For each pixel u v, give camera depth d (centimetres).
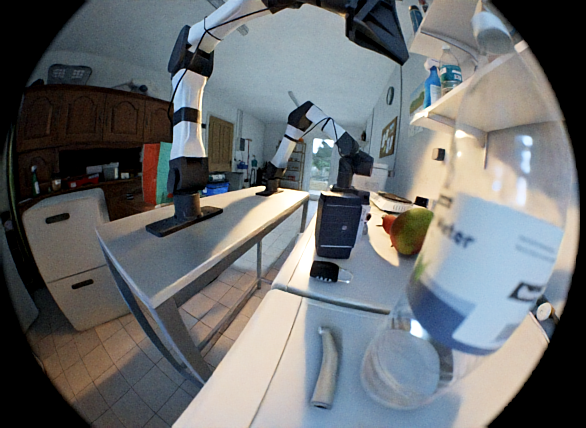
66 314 29.5
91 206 48.9
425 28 24.8
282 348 13.2
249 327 15.6
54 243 30.0
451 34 19.9
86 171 94.7
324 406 6.9
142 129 135.3
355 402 7.6
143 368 42.4
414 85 87.7
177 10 55.1
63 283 32.6
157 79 149.0
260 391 8.8
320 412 7.1
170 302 14.7
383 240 41.7
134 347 50.9
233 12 15.0
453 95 23.0
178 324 15.7
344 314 17.9
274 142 497.9
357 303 19.7
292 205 58.5
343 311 18.3
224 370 10.1
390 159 155.2
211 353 65.6
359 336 14.6
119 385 25.8
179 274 16.9
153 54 104.3
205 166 30.7
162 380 41.4
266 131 496.5
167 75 160.4
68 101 42.7
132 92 104.7
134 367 40.2
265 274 143.0
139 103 119.7
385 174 126.2
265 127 493.8
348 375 10.3
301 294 22.3
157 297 13.0
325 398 7.4
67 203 36.5
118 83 100.5
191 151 27.4
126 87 113.2
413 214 29.1
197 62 22.9
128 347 48.8
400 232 30.8
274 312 17.8
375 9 9.3
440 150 60.7
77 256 42.6
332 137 50.9
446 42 24.3
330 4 10.9
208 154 296.5
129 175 130.5
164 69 143.3
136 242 21.3
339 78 183.1
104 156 117.3
